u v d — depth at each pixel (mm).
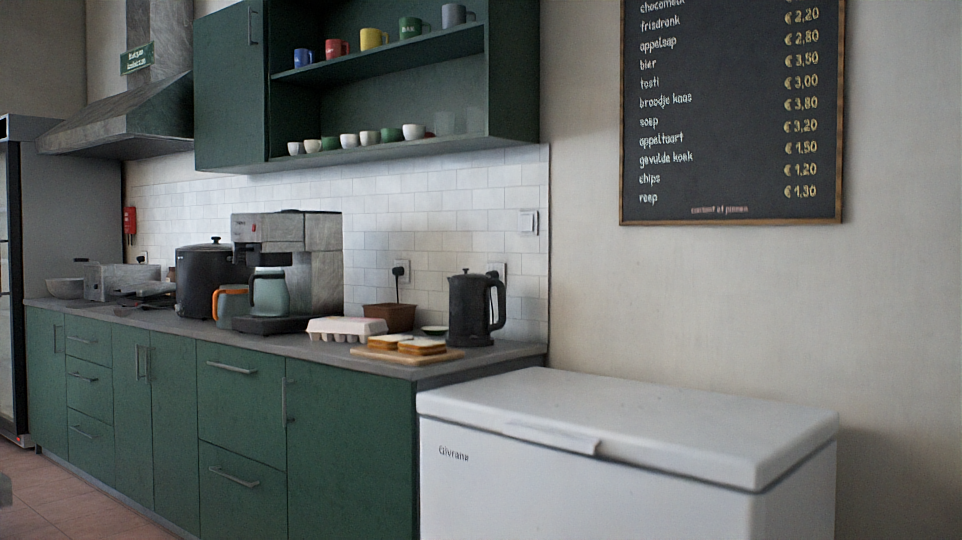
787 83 1822
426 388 1968
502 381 2001
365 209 2945
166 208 4123
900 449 1690
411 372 1905
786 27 1818
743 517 1299
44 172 4124
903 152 1666
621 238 2171
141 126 3219
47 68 4692
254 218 2505
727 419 1582
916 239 1654
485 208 2515
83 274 3890
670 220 2049
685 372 2048
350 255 3020
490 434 1699
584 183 2252
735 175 1920
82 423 3521
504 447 1670
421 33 2496
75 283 3965
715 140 1953
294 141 3032
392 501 1995
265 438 2415
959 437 1609
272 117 2948
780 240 1860
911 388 1671
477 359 2102
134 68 3789
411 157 2753
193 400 2744
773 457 1328
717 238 1972
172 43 3775
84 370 3478
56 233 4182
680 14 2007
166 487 2927
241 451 2522
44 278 4141
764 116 1863
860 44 1718
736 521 1308
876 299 1714
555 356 2348
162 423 2929
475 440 1730
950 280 1612
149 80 3706
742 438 1433
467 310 2279
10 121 3984
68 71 4790
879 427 1719
